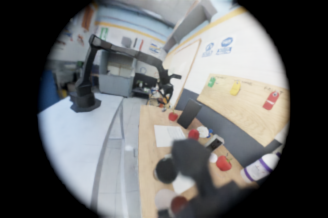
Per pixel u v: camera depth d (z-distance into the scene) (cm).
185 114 43.5
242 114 28.6
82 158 9.3
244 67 27.3
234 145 29.8
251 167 12.3
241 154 23.3
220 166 18.3
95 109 28.9
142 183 11.7
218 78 48.7
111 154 64.6
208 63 61.2
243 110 28.3
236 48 29.7
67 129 11.8
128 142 93.9
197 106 37.2
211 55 56.1
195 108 38.2
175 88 122.0
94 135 17.5
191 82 89.0
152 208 6.5
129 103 214.1
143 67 257.4
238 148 26.6
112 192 28.8
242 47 24.9
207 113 59.3
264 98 16.4
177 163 5.7
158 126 38.5
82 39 86.4
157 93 182.0
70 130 12.4
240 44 25.6
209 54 58.6
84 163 8.7
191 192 11.1
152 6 103.0
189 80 93.7
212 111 54.3
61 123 11.2
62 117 13.0
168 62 206.4
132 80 254.9
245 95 27.5
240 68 30.3
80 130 15.3
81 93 21.8
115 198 25.2
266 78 14.8
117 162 59.5
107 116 29.3
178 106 113.2
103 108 32.9
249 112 24.4
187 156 5.1
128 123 132.9
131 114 165.4
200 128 40.4
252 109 22.8
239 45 26.6
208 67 61.5
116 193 29.7
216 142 27.0
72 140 10.8
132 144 93.7
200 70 73.4
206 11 36.9
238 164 21.2
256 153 15.5
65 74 66.8
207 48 60.4
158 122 42.6
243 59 26.8
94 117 24.2
